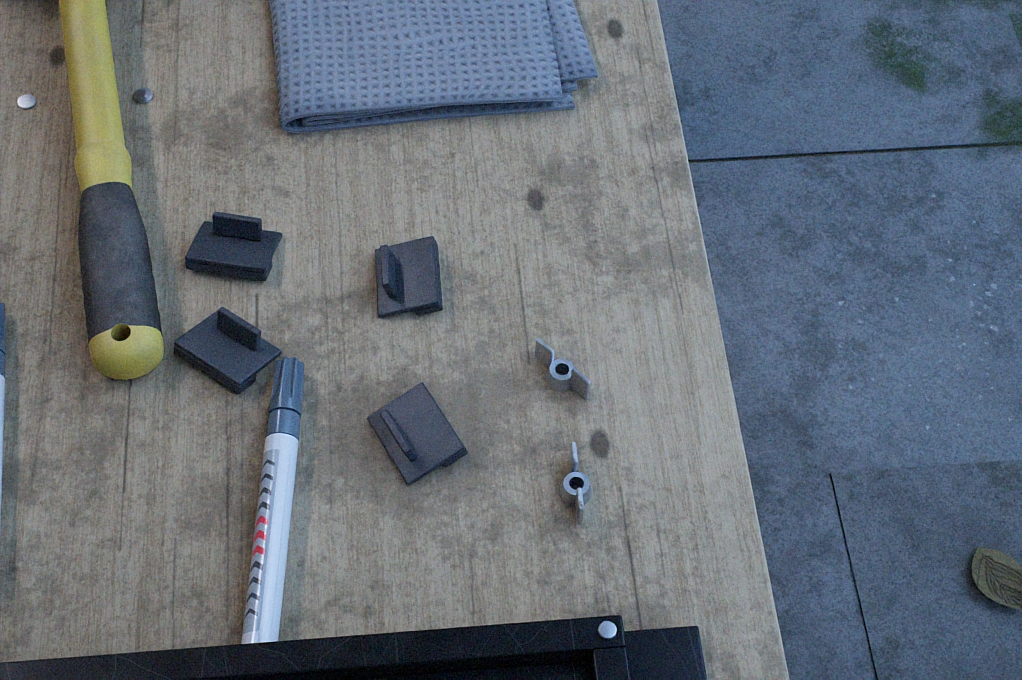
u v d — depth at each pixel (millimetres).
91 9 803
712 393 724
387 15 834
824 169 1809
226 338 726
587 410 717
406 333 738
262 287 750
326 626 656
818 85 1880
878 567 1530
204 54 832
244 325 718
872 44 1920
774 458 1598
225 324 724
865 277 1726
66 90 815
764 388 1644
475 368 728
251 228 753
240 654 623
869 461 1599
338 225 772
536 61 818
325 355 730
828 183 1798
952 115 1859
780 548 1543
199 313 741
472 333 739
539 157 799
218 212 753
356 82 807
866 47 1917
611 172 794
